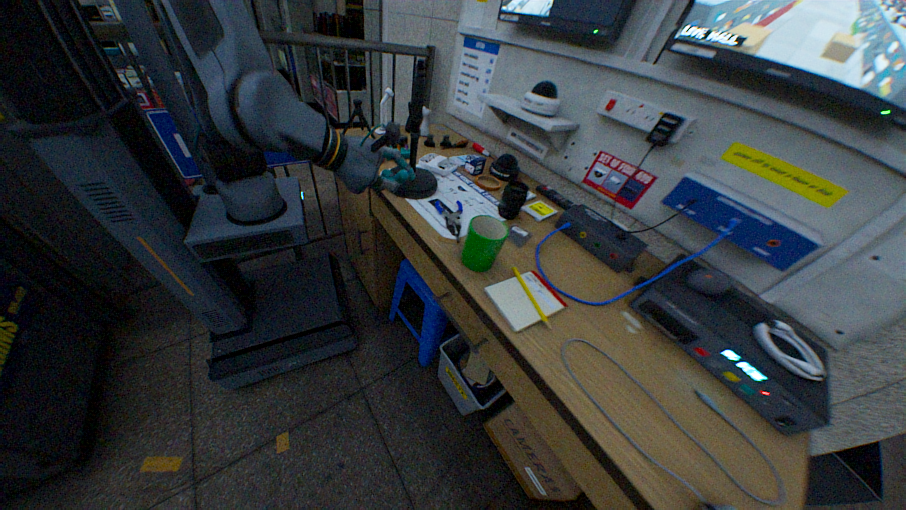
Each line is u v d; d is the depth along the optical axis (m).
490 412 1.030
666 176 0.579
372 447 0.888
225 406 0.903
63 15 0.335
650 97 0.554
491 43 0.851
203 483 0.744
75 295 0.881
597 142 0.683
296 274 1.083
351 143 0.347
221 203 0.703
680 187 0.502
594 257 0.602
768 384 0.347
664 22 0.488
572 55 0.647
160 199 0.531
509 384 0.451
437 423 0.974
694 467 0.302
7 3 0.252
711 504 0.274
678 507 0.270
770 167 0.434
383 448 0.891
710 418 0.352
